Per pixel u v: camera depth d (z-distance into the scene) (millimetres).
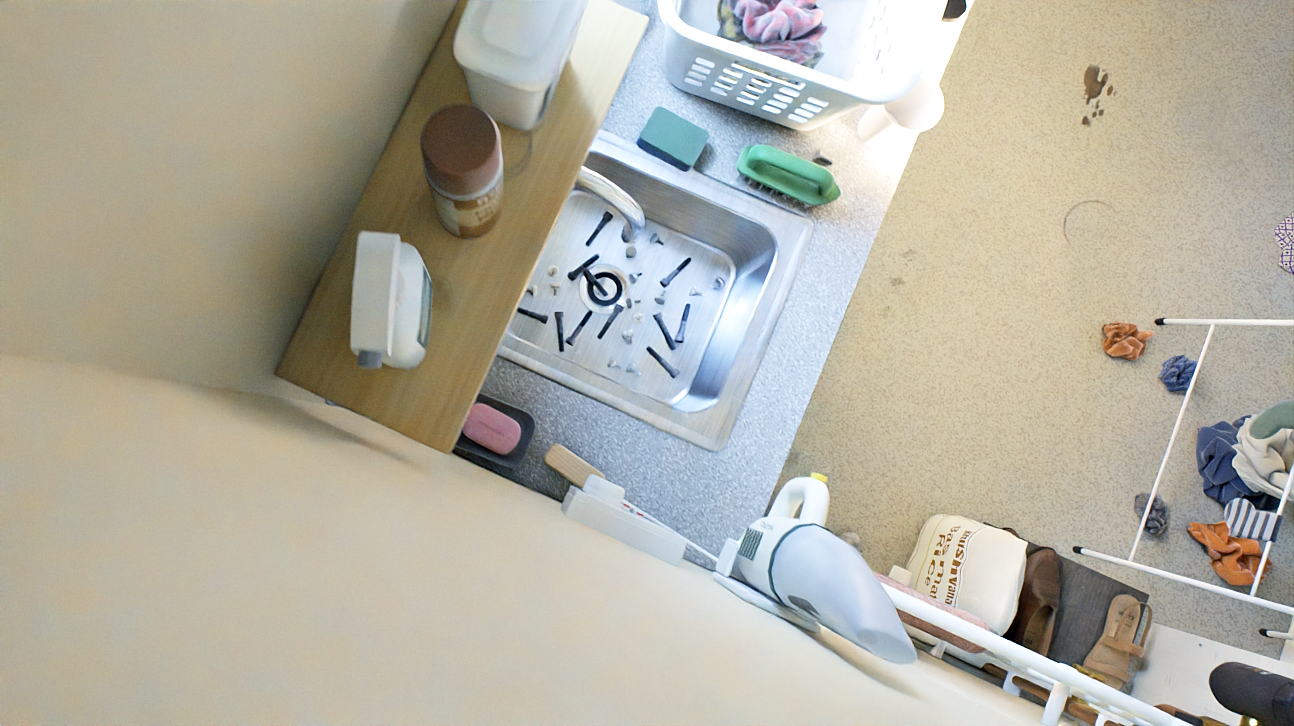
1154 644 2054
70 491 211
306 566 243
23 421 260
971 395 2160
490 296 780
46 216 354
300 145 594
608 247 1470
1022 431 2147
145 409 387
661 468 1250
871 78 1333
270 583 211
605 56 812
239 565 214
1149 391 2161
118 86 362
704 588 849
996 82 2276
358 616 217
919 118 1257
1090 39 2292
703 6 1346
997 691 1628
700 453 1253
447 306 778
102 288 422
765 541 959
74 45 325
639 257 1467
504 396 1265
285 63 512
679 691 304
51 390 330
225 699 138
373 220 790
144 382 478
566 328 1450
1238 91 2270
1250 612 2087
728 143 1319
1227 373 2167
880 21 1256
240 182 524
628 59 811
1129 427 2148
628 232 1042
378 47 661
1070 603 2085
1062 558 2100
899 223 2223
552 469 1250
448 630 244
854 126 1322
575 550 643
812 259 1293
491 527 545
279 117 538
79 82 337
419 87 808
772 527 975
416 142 800
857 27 1338
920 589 1979
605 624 374
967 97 2270
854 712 453
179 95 413
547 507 1004
